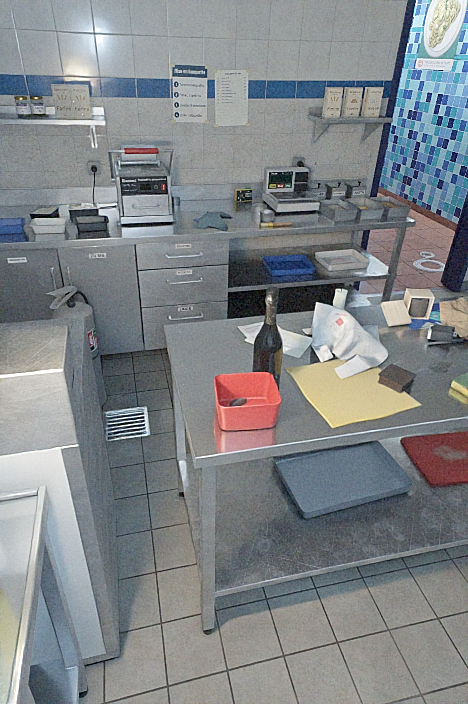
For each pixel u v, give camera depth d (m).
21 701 0.754
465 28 5.187
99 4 2.565
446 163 5.643
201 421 1.299
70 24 2.581
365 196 3.383
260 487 1.940
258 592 1.828
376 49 2.997
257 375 1.351
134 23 2.641
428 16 5.727
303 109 3.079
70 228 2.648
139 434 2.711
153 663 1.616
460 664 1.643
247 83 2.922
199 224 2.750
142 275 2.705
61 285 2.627
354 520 1.816
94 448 1.426
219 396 1.366
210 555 1.445
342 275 3.112
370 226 2.859
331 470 2.025
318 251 3.479
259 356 1.362
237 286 2.932
